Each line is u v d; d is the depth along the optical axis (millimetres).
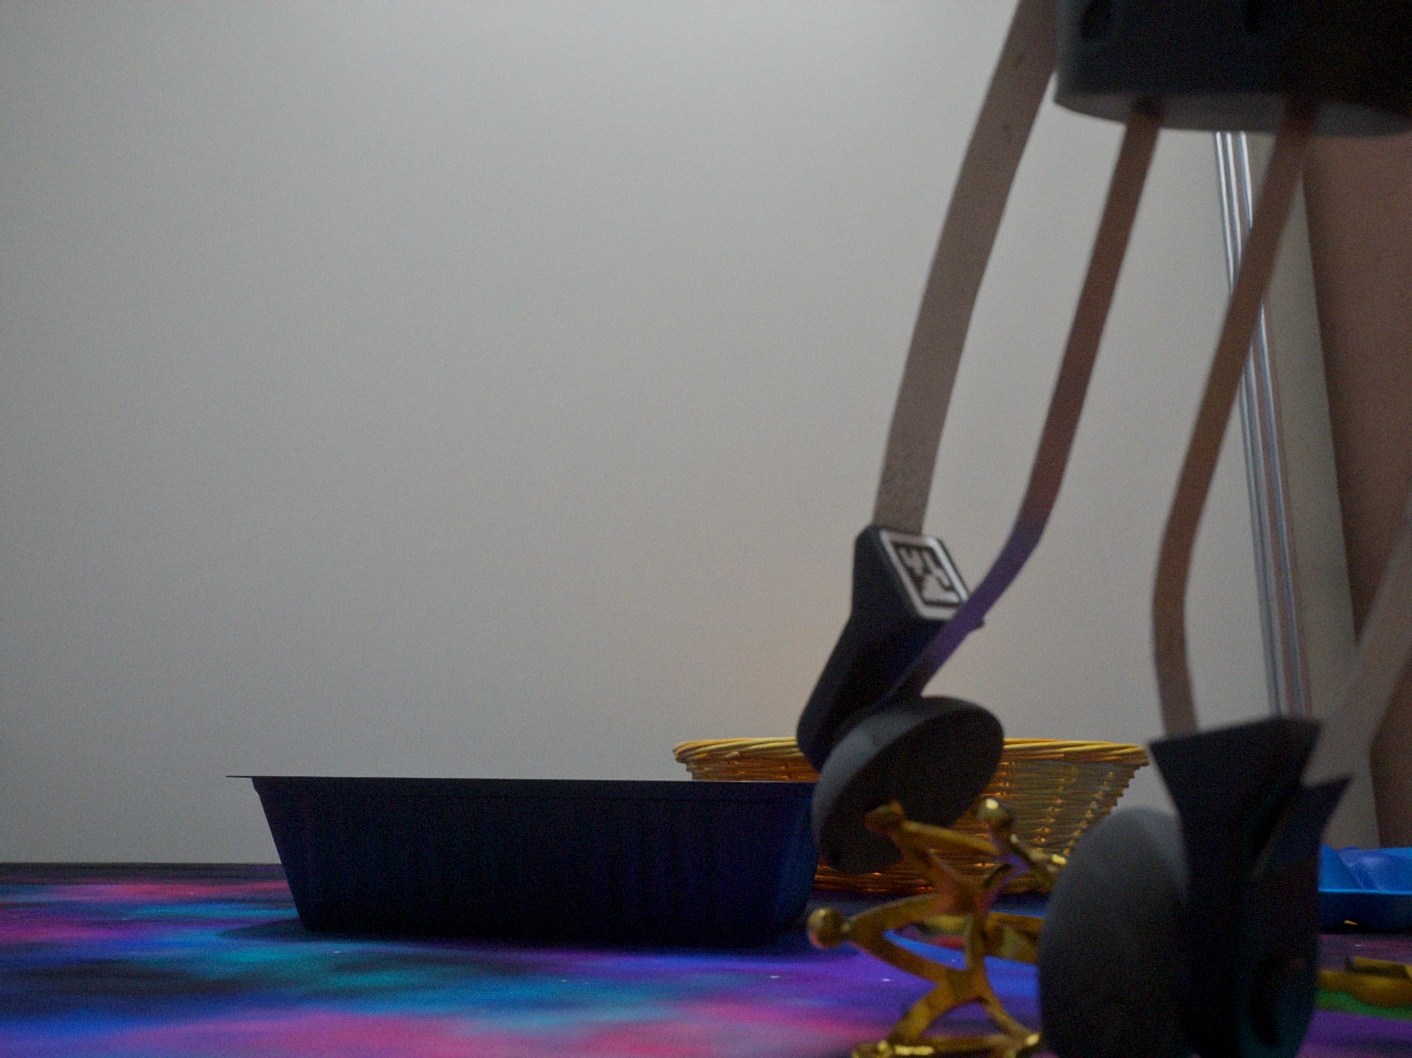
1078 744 497
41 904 432
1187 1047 155
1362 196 909
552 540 744
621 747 720
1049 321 832
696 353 787
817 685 204
